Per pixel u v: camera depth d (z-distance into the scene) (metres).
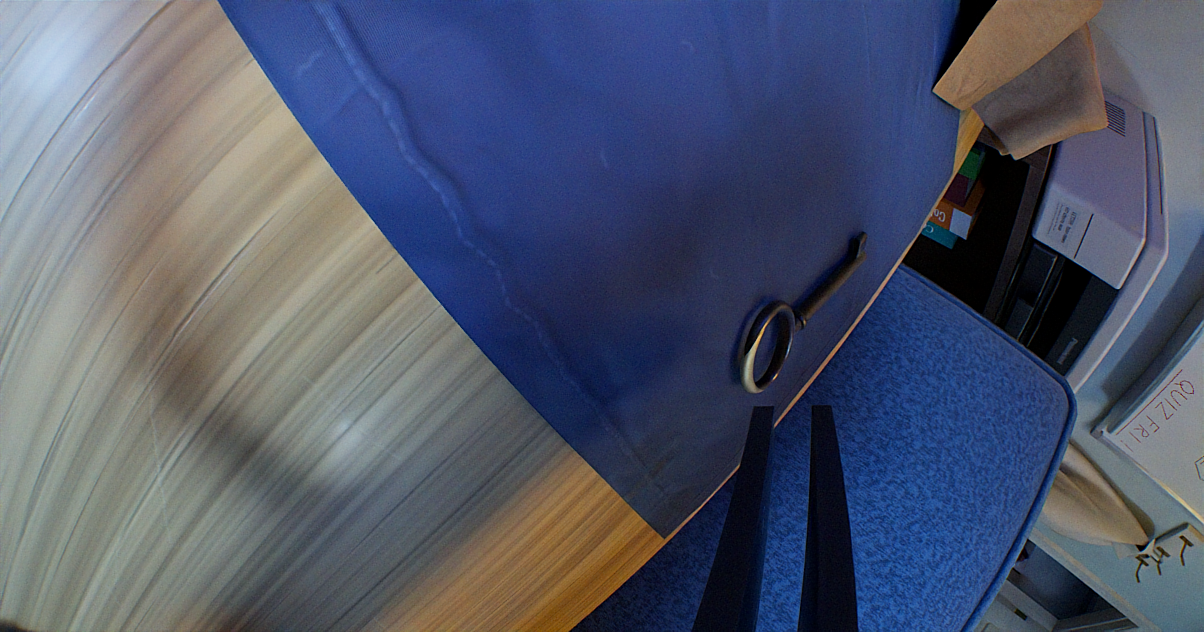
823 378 0.264
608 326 0.104
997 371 0.235
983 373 0.236
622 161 0.083
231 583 0.067
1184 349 0.359
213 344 0.051
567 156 0.076
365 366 0.071
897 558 0.198
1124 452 0.614
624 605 0.224
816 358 0.204
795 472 0.239
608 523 0.152
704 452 0.168
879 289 0.230
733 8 0.079
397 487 0.087
